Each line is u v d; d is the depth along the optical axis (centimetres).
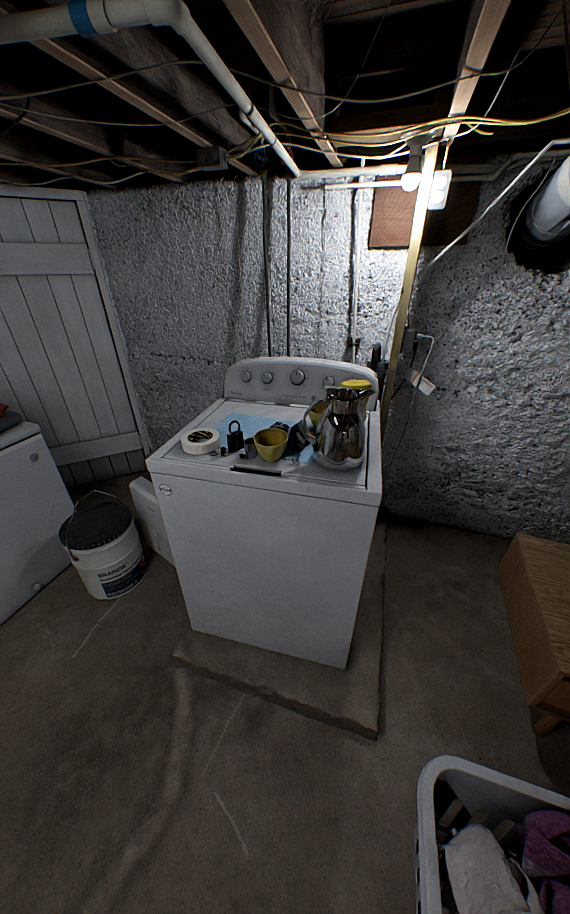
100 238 184.5
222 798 103.7
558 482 174.2
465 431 176.2
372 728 113.9
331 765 110.5
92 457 242.2
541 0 78.4
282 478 85.4
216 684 132.1
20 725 120.5
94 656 141.8
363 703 120.2
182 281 182.3
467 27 75.3
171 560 178.5
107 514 163.9
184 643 139.7
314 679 127.2
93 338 208.5
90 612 160.0
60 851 94.4
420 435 185.5
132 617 157.6
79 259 185.7
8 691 130.2
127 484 254.6
